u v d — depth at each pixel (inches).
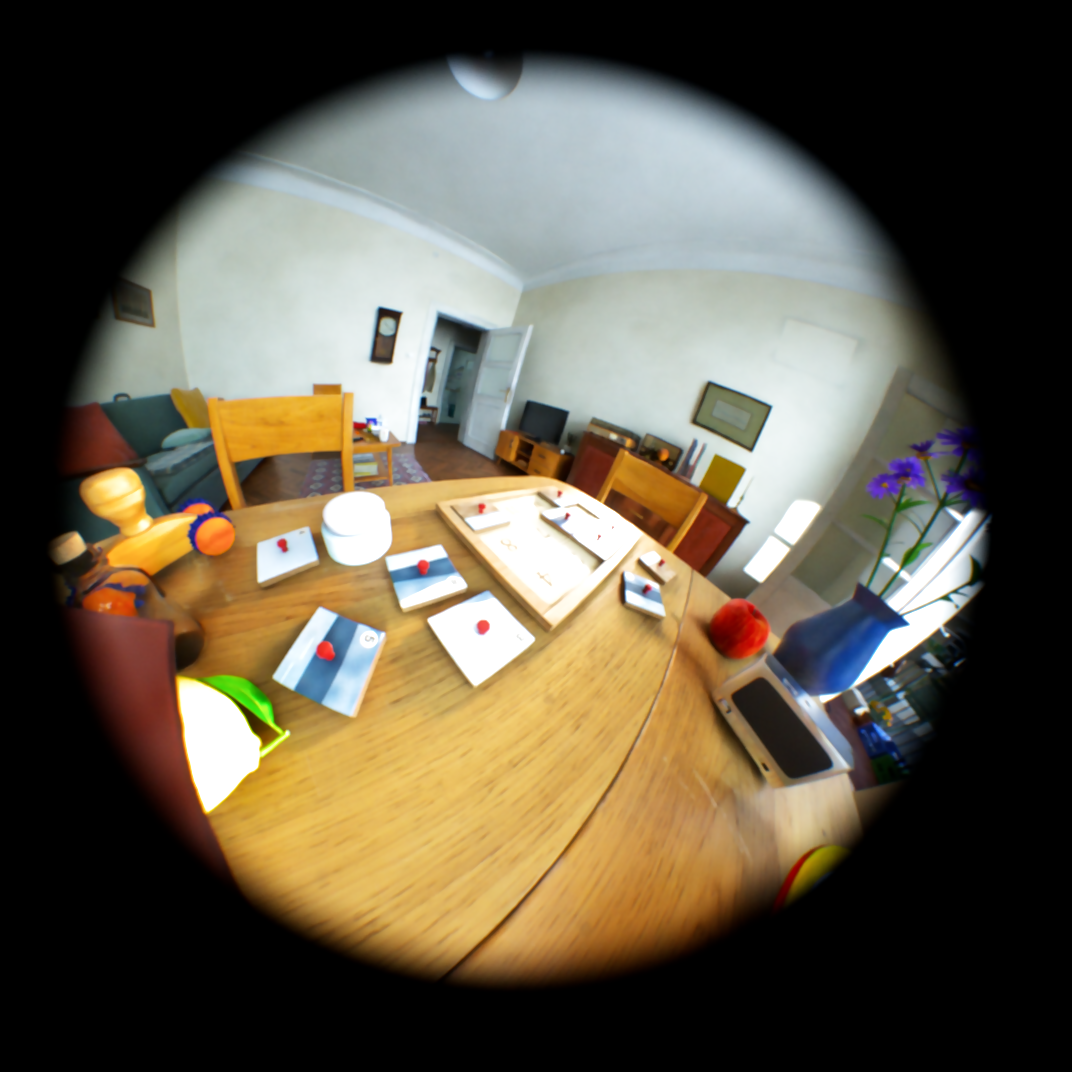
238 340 28.17
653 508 26.74
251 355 35.13
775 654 5.75
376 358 72.03
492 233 47.72
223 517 3.63
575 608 7.69
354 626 4.30
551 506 14.77
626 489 29.06
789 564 26.06
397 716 3.16
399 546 7.90
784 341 23.53
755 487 42.75
